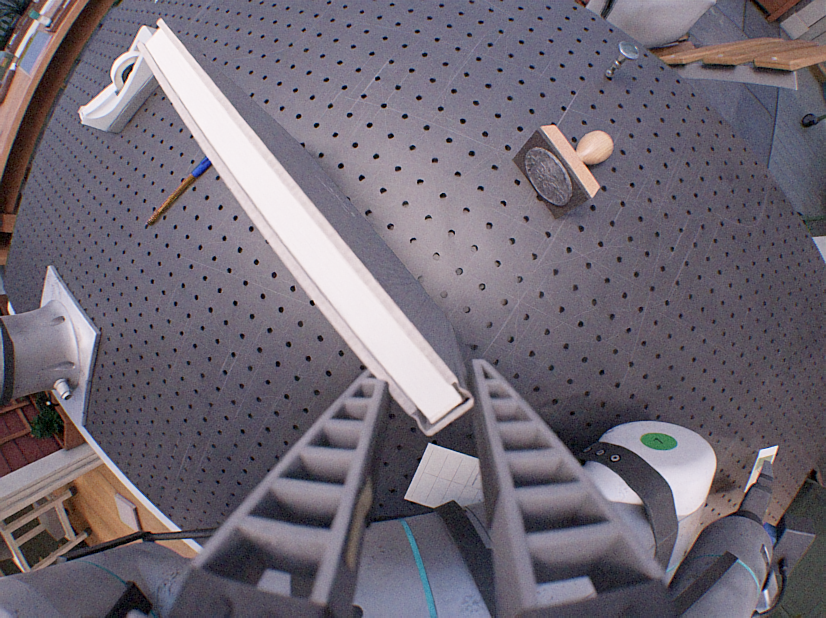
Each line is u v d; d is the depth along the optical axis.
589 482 0.056
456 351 0.160
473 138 0.285
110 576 0.095
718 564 0.140
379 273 0.120
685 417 0.282
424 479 0.318
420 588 0.119
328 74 0.293
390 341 0.105
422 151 0.291
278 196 0.105
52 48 0.329
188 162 0.317
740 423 0.272
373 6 0.279
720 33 0.751
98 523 1.388
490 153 0.284
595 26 0.254
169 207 0.325
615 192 0.274
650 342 0.282
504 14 0.266
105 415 0.369
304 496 0.059
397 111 0.290
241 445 0.339
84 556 0.106
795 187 0.781
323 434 0.080
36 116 0.425
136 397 0.355
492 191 0.288
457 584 0.121
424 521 0.164
